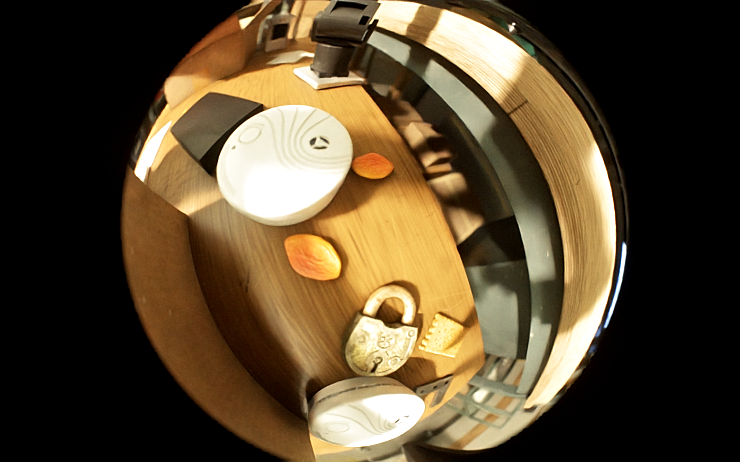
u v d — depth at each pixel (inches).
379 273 4.93
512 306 13.07
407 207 6.05
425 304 5.22
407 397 2.61
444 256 6.13
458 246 31.86
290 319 3.53
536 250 6.30
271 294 3.54
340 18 2.14
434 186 28.18
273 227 4.08
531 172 5.55
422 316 5.04
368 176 5.43
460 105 7.64
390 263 5.17
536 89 2.23
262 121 3.30
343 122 6.15
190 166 2.88
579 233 2.67
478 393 13.98
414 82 41.94
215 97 2.86
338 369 3.46
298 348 3.30
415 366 4.32
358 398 2.34
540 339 5.01
